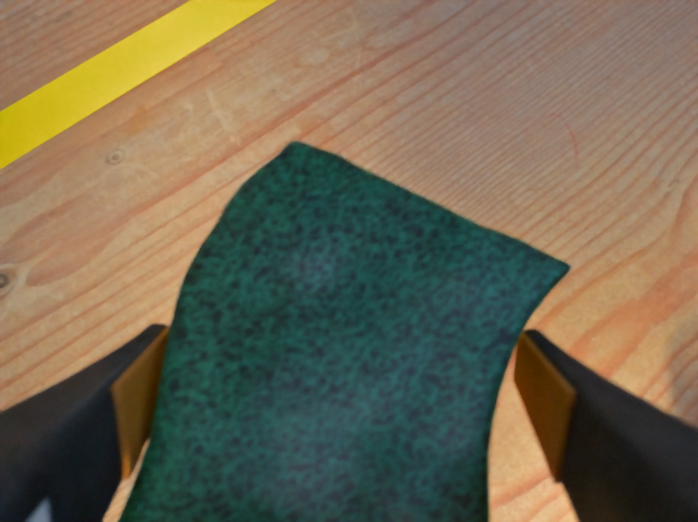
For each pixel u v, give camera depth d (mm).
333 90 392
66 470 77
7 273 339
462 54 406
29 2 411
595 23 420
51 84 386
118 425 94
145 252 346
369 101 390
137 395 100
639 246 358
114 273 341
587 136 385
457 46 409
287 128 380
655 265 354
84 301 334
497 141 382
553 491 306
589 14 423
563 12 423
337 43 406
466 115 388
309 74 396
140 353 104
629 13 425
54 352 323
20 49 396
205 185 364
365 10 418
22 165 364
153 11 411
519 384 119
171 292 338
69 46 398
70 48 398
